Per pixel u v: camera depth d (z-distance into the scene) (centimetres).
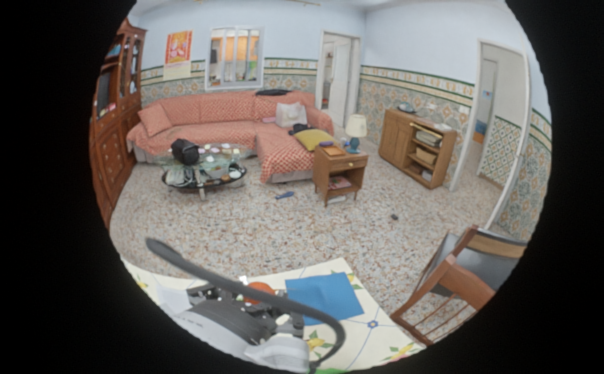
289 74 355.1
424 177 256.7
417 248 147.9
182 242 126.1
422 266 127.4
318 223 179.2
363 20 370.0
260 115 325.7
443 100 241.2
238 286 5.3
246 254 134.1
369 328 33.9
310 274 53.3
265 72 336.5
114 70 128.7
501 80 215.9
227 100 300.7
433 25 228.8
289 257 138.3
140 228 116.6
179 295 32.1
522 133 88.1
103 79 92.7
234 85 322.5
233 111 305.0
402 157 278.3
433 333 56.6
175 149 166.1
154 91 258.0
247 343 7.1
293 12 314.2
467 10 163.9
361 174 208.2
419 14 246.2
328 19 343.4
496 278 49.7
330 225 177.7
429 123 241.3
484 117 496.7
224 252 130.7
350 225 178.9
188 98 280.3
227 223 162.6
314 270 54.9
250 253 135.9
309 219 183.5
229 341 5.9
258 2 282.6
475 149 414.6
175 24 232.5
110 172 124.0
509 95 205.4
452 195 226.6
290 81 360.5
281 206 197.7
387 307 95.0
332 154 186.1
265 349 6.0
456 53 206.4
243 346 6.3
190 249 122.4
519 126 192.2
